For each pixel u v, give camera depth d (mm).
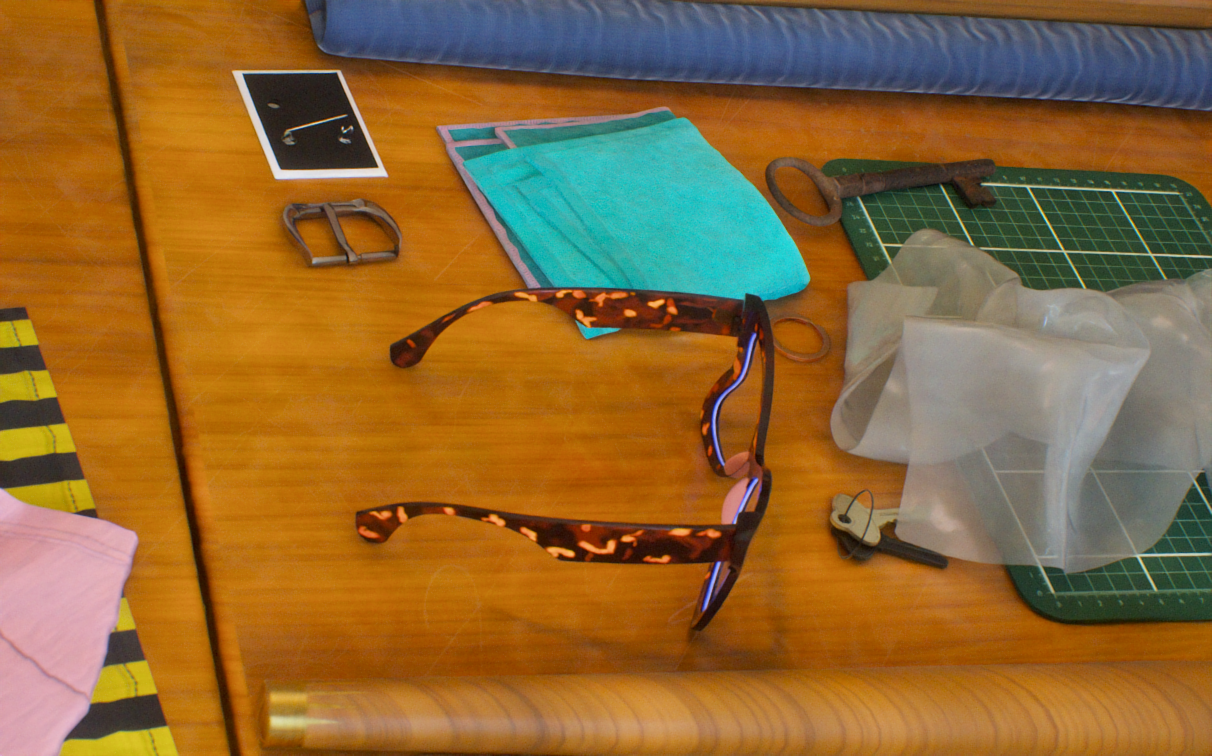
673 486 1006
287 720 840
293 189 1084
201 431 959
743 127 1210
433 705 854
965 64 1258
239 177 1081
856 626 973
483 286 1069
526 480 986
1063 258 1193
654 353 1065
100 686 856
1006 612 1001
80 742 836
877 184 1183
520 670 910
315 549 929
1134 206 1243
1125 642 1006
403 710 851
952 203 1203
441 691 858
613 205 1108
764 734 887
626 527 900
